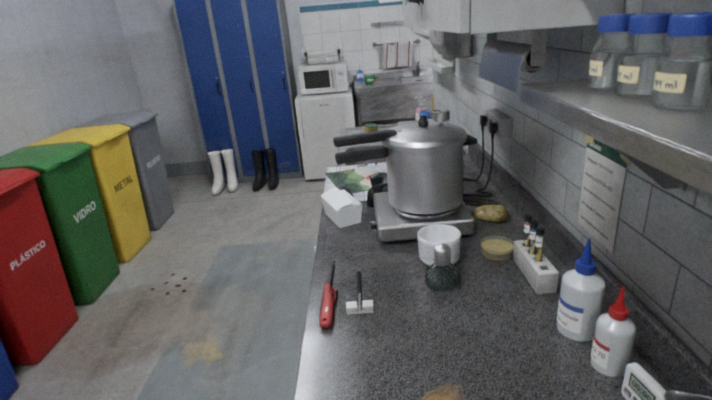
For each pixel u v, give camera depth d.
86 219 2.667
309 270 2.871
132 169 3.245
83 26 3.723
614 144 0.473
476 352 0.827
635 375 0.669
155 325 2.445
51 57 3.291
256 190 4.305
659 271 0.749
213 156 4.307
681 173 0.376
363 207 1.505
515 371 0.776
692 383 0.657
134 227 3.243
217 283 2.807
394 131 1.215
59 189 2.427
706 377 0.630
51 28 3.314
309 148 4.289
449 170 1.195
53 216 2.425
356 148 2.452
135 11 4.314
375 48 4.534
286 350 2.179
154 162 3.616
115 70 4.181
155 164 3.633
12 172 2.177
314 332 0.917
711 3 0.590
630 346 0.722
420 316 0.939
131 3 4.285
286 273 2.858
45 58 3.225
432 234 1.175
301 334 2.284
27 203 2.187
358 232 1.332
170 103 4.670
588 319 0.808
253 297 2.631
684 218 0.678
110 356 2.230
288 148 4.472
